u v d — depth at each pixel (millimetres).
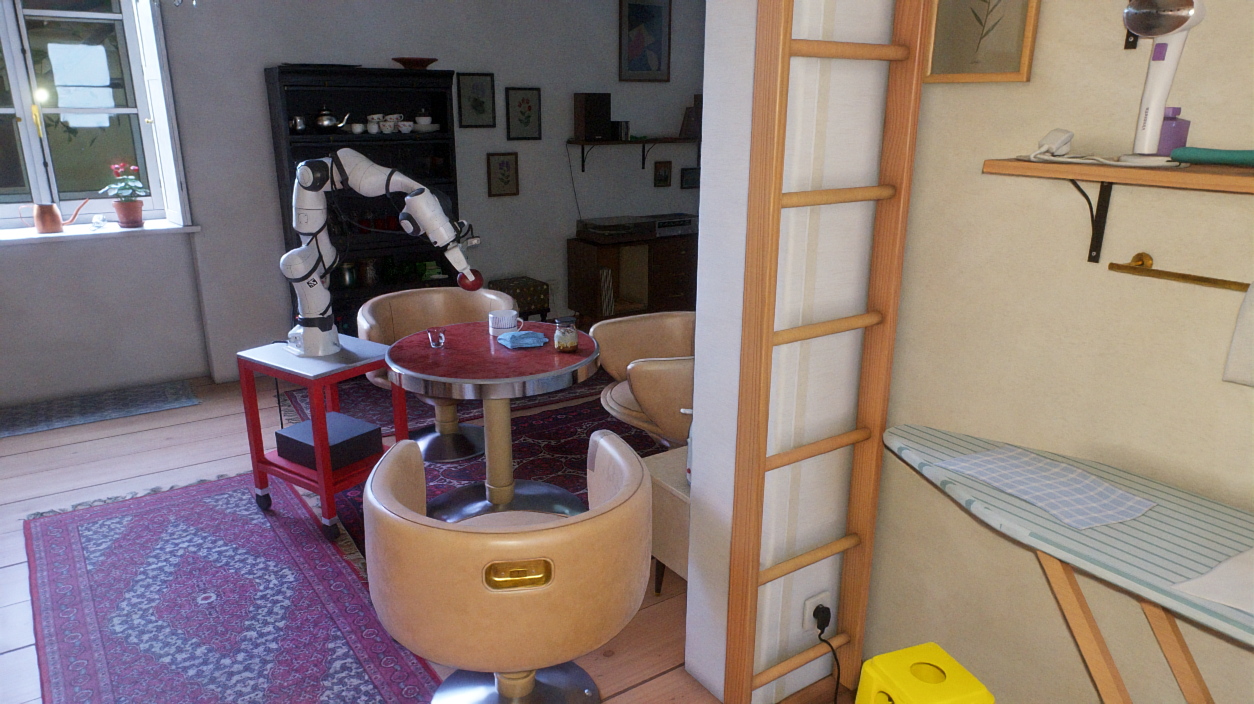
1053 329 1654
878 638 2183
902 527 2056
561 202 5557
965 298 1807
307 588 2665
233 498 3266
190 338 4646
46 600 2594
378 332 3320
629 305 5666
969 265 1786
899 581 2092
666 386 2863
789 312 1759
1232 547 1282
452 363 2735
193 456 3667
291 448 3056
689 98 5934
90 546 2913
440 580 1710
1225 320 1403
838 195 1671
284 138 4230
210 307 4498
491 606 1712
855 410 1970
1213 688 1513
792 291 1748
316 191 2751
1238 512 1392
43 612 2534
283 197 4465
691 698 2197
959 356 1843
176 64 4135
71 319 4304
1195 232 1419
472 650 1749
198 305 4627
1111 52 1484
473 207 5212
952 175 1786
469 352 2856
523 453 3701
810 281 1769
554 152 5435
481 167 5176
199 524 3069
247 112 4366
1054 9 1554
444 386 2588
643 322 3415
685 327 3440
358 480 3000
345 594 2639
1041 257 1651
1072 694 1747
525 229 5455
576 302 5667
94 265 4303
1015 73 1620
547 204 5501
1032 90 1612
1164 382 1499
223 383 4612
